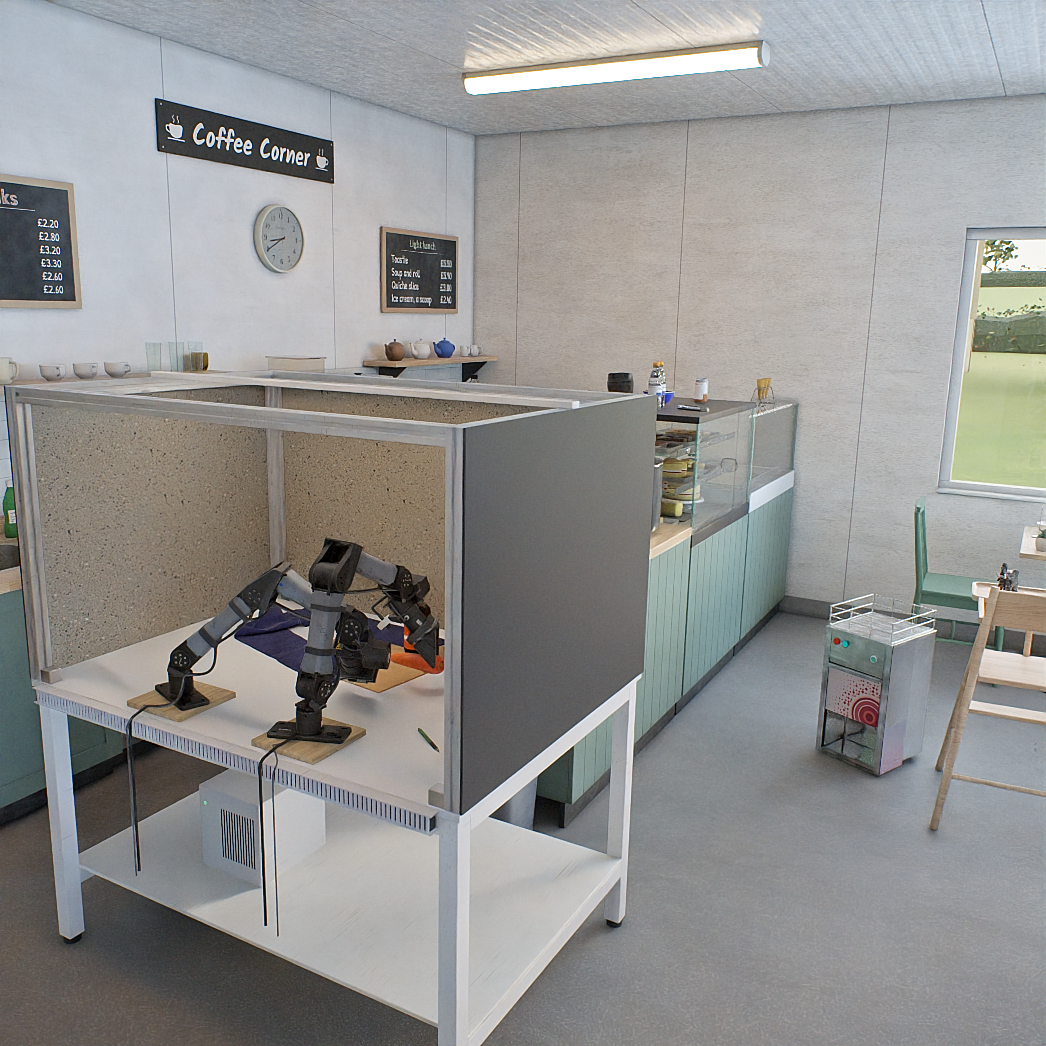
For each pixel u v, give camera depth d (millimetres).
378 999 2284
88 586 2776
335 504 3270
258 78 4804
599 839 3431
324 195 5323
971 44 4112
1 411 3829
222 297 4769
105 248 4161
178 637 3007
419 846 2925
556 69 4567
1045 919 3029
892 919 3012
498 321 6713
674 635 4252
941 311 5375
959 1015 2603
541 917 2596
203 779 3800
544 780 3502
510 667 2091
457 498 1856
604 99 5338
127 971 2704
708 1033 2519
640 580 2695
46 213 3879
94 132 4049
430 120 6048
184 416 2184
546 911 2623
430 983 2334
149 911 2971
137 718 2425
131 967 2720
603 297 6313
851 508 5793
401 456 3100
